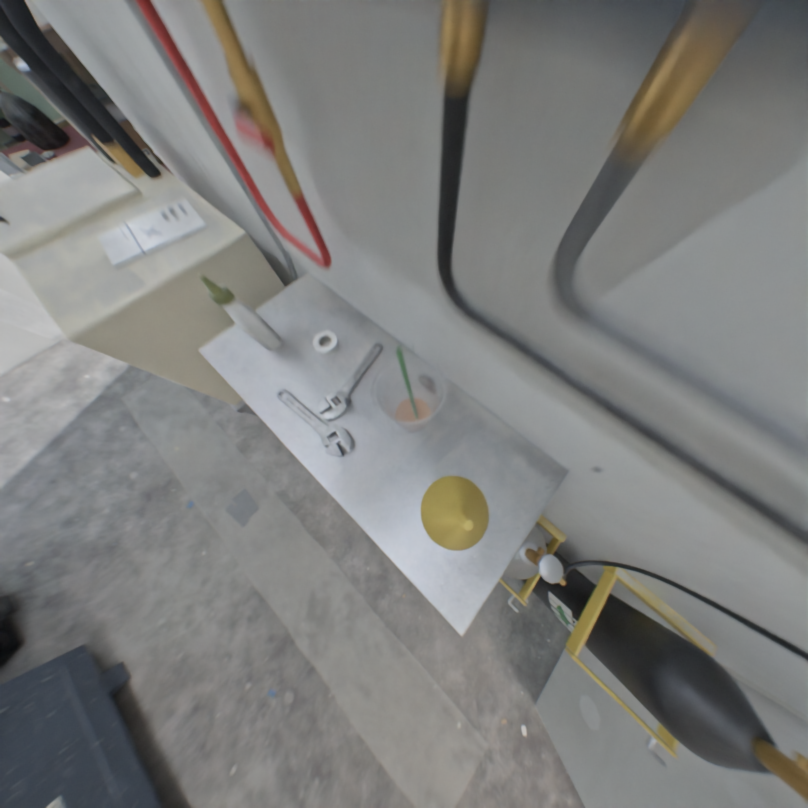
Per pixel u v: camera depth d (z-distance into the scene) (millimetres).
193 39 228
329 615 1046
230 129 302
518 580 1085
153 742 913
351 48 142
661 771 587
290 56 172
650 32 79
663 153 94
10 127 2405
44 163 2271
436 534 343
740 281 105
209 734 919
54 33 1677
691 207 99
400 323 383
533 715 928
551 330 193
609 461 271
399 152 169
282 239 472
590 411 232
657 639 477
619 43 84
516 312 204
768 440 116
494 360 279
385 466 401
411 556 354
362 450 411
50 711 785
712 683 403
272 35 170
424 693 953
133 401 1422
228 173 459
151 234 504
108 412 1399
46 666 846
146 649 1011
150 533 1169
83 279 465
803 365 111
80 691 854
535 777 870
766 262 97
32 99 2455
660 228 110
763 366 121
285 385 458
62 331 421
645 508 292
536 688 955
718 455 174
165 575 1106
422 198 184
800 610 236
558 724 830
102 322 436
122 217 531
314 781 872
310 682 969
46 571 1117
